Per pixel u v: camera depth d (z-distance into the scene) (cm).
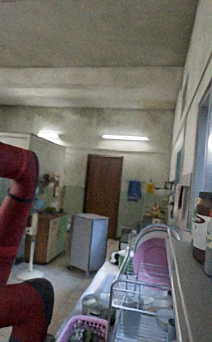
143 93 525.0
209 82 147.0
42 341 59.8
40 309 58.7
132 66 406.3
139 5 264.3
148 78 402.1
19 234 83.6
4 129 721.4
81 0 264.9
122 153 644.1
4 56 413.1
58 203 560.7
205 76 163.1
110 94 550.2
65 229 488.8
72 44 355.4
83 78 426.0
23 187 80.6
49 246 420.2
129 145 641.1
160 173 621.3
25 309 56.0
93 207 663.2
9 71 457.6
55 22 307.6
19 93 603.4
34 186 82.1
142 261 98.9
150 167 627.2
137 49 352.6
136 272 97.1
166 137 622.1
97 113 663.4
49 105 684.9
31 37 347.0
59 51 379.1
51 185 516.0
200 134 185.4
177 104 505.2
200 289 40.2
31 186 81.1
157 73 399.4
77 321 106.6
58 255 478.5
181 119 352.7
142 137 634.9
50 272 392.6
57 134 685.3
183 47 336.6
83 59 397.8
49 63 423.7
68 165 674.3
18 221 81.7
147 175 627.9
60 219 458.7
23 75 451.0
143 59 379.7
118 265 199.3
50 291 61.6
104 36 328.0
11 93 609.2
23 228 84.6
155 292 169.4
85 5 272.1
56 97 607.7
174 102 563.8
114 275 176.9
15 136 422.1
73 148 673.5
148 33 312.4
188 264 52.5
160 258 98.2
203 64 177.3
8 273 85.0
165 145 621.7
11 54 403.6
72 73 430.8
